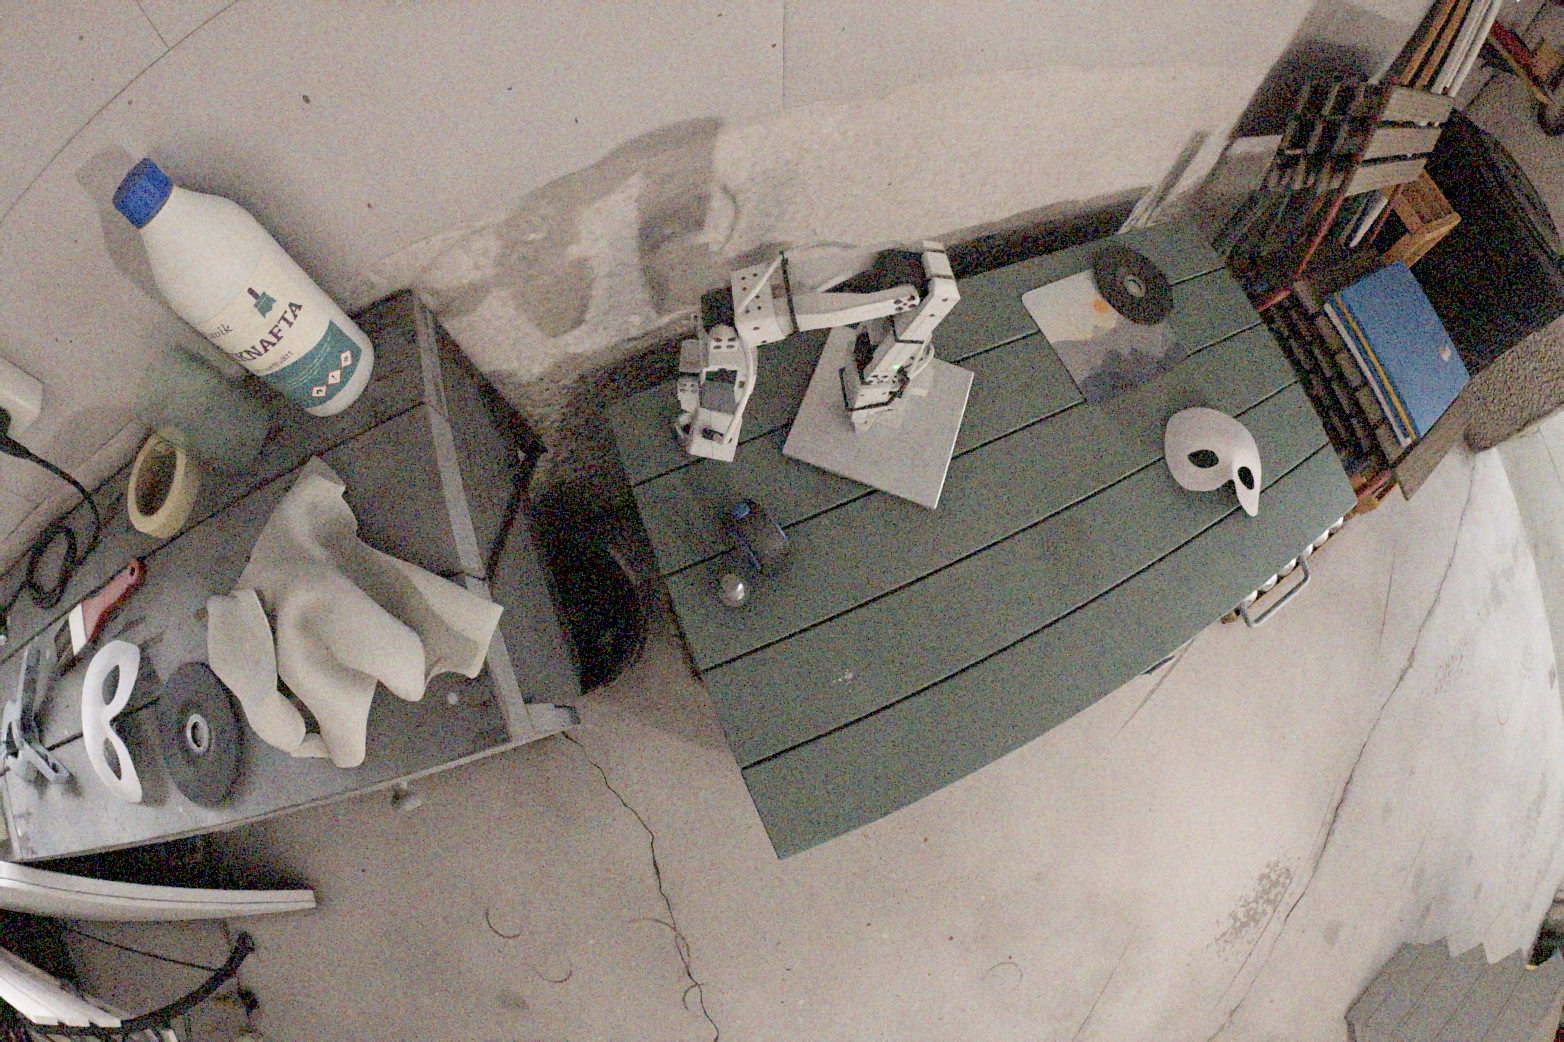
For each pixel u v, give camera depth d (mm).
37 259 216
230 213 276
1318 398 793
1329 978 802
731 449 487
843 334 699
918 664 598
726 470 662
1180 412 670
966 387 679
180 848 936
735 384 507
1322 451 665
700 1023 900
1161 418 679
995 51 488
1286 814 974
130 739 353
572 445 905
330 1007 850
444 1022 870
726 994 922
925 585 622
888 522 643
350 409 450
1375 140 483
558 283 587
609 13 342
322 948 901
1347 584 1133
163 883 894
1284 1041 759
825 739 577
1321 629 1103
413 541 416
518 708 408
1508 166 616
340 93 297
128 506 399
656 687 1109
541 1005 901
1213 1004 839
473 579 425
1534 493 1191
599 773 1059
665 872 1002
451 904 964
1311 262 800
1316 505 641
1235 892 929
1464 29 371
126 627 387
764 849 1016
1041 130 628
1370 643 1082
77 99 161
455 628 385
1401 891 847
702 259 649
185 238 248
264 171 311
